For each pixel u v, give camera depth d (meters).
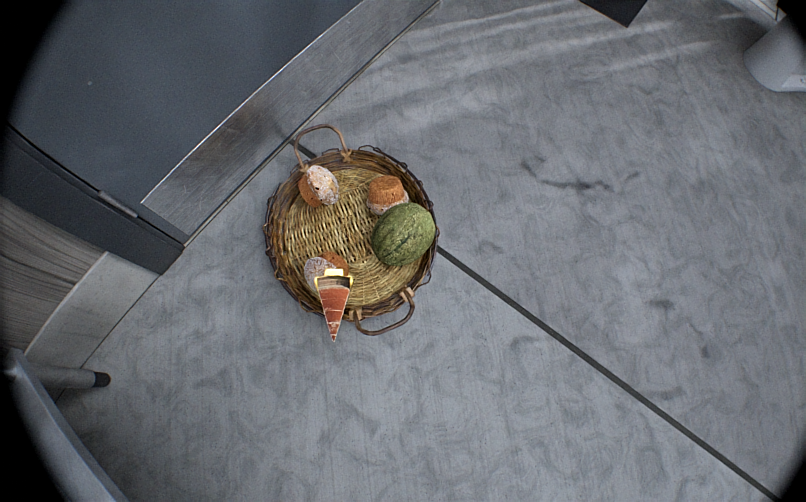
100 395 0.776
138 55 0.532
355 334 0.838
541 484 0.748
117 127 0.574
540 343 0.840
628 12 1.181
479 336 0.842
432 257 0.843
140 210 0.715
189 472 0.736
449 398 0.800
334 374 0.810
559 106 1.046
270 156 0.977
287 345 0.827
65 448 0.493
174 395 0.785
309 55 0.855
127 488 0.716
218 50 0.651
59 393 0.766
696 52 1.142
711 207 0.959
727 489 0.738
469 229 0.923
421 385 0.807
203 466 0.741
